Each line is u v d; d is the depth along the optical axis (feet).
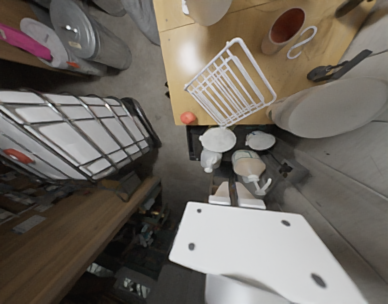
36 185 7.314
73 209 5.881
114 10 2.914
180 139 5.511
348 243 0.898
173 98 1.741
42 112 2.187
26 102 1.989
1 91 2.004
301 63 1.172
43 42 2.818
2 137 2.489
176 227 14.406
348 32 0.984
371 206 0.783
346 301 0.165
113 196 6.649
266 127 1.933
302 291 0.180
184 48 1.320
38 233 4.761
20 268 3.681
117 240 13.306
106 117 3.311
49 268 3.643
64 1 2.261
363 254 0.799
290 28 1.019
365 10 0.899
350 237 0.882
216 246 0.262
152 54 3.512
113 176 6.124
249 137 1.937
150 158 7.150
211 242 0.271
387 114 0.754
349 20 0.945
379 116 0.791
